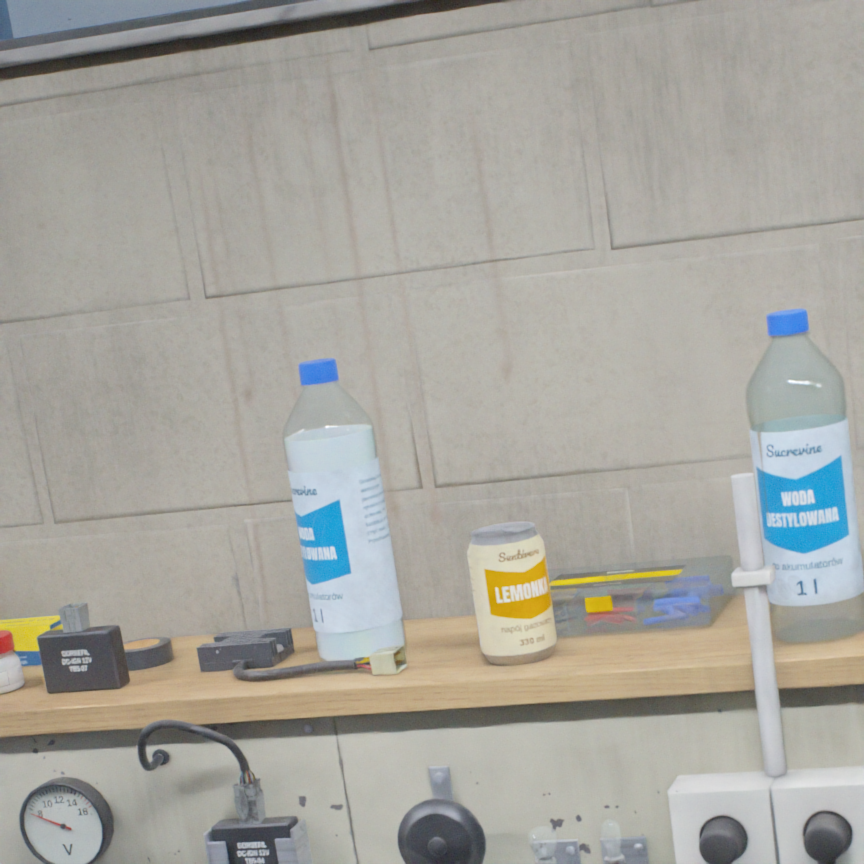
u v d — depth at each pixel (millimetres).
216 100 2117
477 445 2144
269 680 2037
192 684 2063
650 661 1911
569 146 2043
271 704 1990
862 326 2018
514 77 2038
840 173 1985
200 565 2257
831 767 1883
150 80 2129
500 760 1960
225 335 2180
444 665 2000
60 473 2268
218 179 2138
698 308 2053
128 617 2294
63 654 2088
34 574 2309
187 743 2037
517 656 1956
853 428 2047
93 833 2070
